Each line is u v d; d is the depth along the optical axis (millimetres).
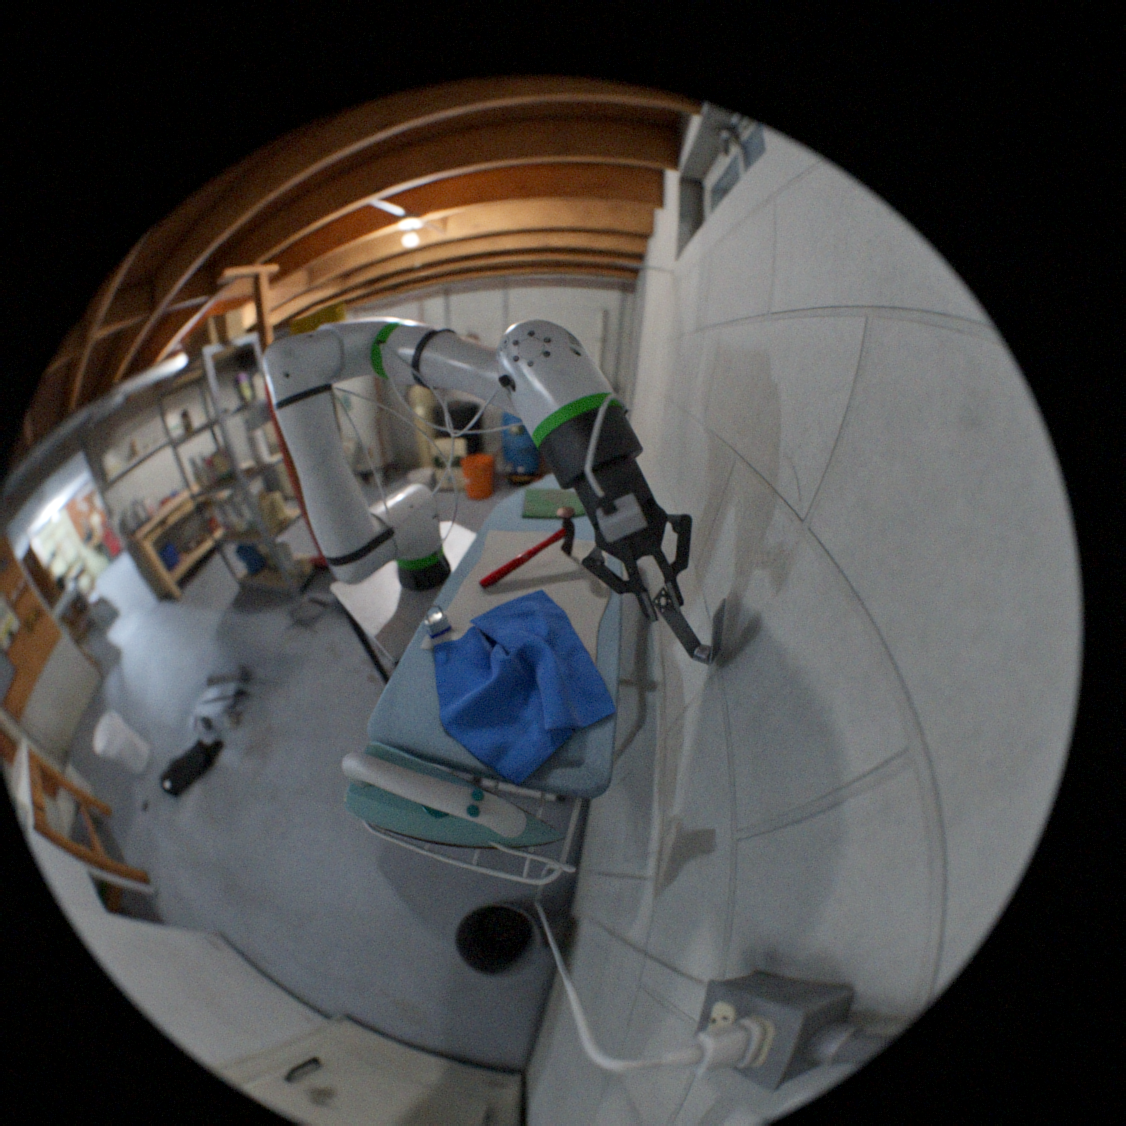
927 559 79
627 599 1233
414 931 757
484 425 3040
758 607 280
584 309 1967
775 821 174
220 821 867
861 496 131
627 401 2308
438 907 835
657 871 355
